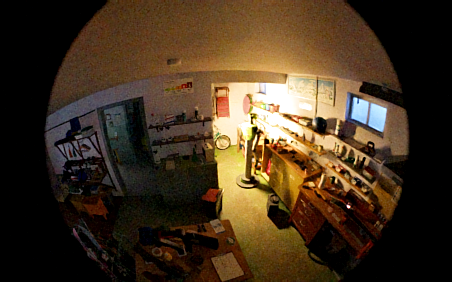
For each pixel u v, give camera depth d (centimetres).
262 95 381.9
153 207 254.5
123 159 399.7
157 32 31.4
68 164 172.4
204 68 184.0
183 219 234.8
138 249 69.6
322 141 204.4
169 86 225.5
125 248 147.7
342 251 122.4
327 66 84.3
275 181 280.3
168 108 238.7
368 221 89.7
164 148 261.4
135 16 17.4
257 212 249.4
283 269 132.5
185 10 21.5
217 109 469.9
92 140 208.9
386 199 75.7
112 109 337.9
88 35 13.8
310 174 199.5
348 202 123.3
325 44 36.8
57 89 33.0
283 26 30.7
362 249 60.4
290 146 284.3
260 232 206.1
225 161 426.4
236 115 493.4
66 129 172.8
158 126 223.5
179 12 21.9
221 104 436.8
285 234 194.0
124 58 48.8
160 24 26.2
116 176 250.3
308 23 24.2
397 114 65.2
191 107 249.0
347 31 19.0
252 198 285.7
